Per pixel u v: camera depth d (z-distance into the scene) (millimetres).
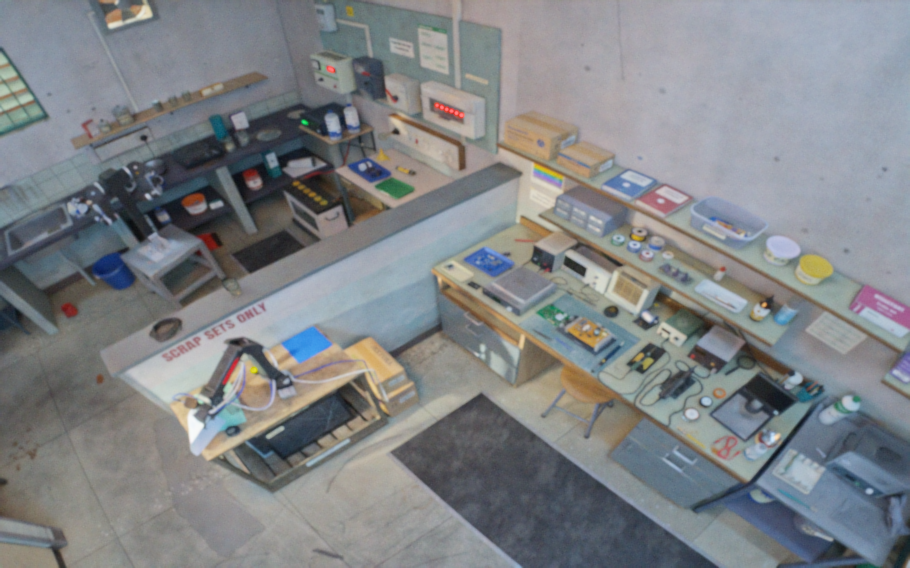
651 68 1579
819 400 1933
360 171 3068
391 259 2319
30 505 2197
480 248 2586
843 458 1585
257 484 2175
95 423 2608
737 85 1396
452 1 1959
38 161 2729
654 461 2107
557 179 2330
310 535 2195
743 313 1791
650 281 2146
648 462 2156
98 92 2715
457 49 2159
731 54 1336
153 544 2103
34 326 3167
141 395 2769
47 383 2804
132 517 2201
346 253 2065
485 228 2656
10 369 2876
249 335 2030
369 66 2632
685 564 2041
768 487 1654
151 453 2488
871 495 1568
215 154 3192
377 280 2359
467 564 2098
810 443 1772
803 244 1585
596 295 2360
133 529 2152
